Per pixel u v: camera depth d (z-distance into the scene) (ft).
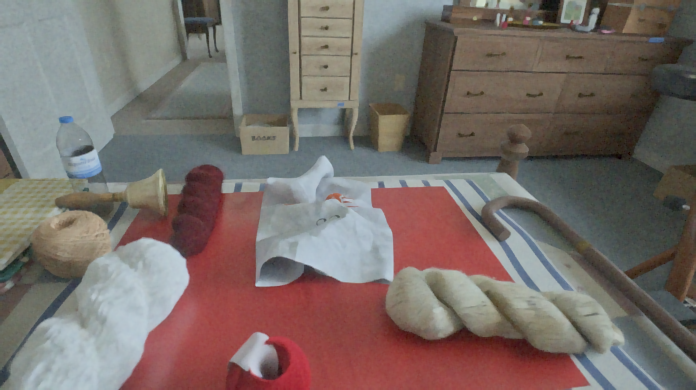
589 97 7.075
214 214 1.864
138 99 10.482
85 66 6.895
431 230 2.002
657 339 1.431
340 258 1.715
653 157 7.806
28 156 5.208
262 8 7.003
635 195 6.697
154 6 12.412
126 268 1.313
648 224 5.855
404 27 7.544
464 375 1.259
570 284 1.676
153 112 9.497
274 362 1.104
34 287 1.527
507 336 1.334
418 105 7.991
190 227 1.694
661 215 6.116
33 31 5.423
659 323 1.437
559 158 8.040
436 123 7.018
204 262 1.701
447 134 7.093
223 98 10.810
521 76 6.662
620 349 1.374
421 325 1.296
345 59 6.786
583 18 7.377
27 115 5.238
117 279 1.249
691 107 7.022
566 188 6.820
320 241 1.671
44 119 5.623
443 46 6.565
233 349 1.311
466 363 1.300
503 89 6.742
